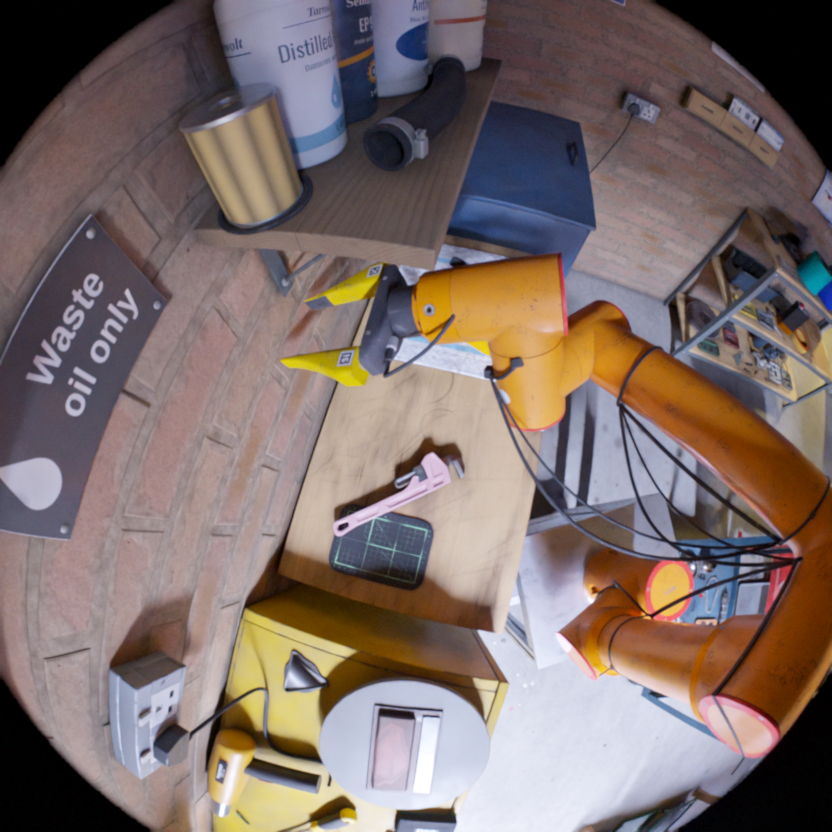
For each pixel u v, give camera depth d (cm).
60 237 11.4
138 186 15.5
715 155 80.7
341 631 50.0
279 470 52.8
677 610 43.8
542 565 66.8
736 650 15.3
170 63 11.0
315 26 12.5
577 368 33.8
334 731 36.7
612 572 57.5
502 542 58.6
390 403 67.1
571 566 66.5
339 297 41.8
